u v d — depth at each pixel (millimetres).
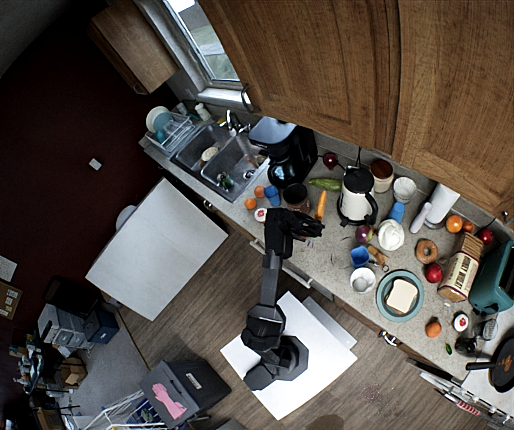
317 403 1157
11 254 1346
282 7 303
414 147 370
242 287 1877
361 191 706
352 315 1283
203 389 1198
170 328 1913
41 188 1437
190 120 1839
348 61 328
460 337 459
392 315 629
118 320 2184
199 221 1864
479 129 210
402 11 171
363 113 412
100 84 1436
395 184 824
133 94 1699
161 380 1132
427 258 649
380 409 938
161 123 1744
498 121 165
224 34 466
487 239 520
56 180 1527
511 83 104
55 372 2110
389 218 800
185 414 961
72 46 1072
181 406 995
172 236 1792
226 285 1941
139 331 2013
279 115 648
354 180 731
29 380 1303
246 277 1910
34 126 1173
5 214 1209
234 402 1359
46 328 1550
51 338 1606
